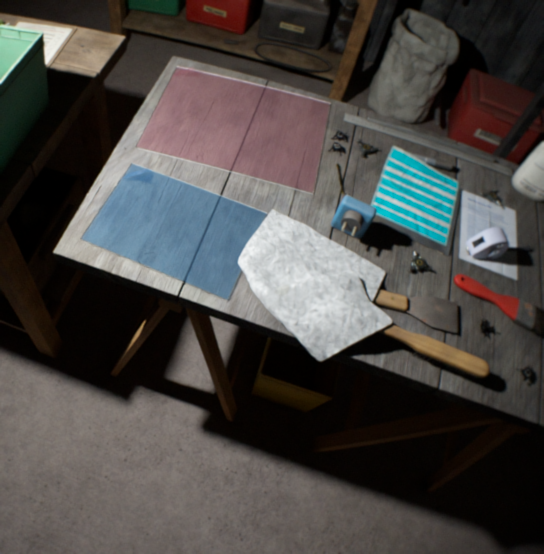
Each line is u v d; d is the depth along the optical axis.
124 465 1.396
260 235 0.822
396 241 0.830
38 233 1.511
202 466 1.391
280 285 0.779
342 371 1.520
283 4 1.915
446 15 1.890
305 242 0.820
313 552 1.268
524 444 1.380
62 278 1.509
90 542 1.294
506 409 0.680
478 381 0.704
